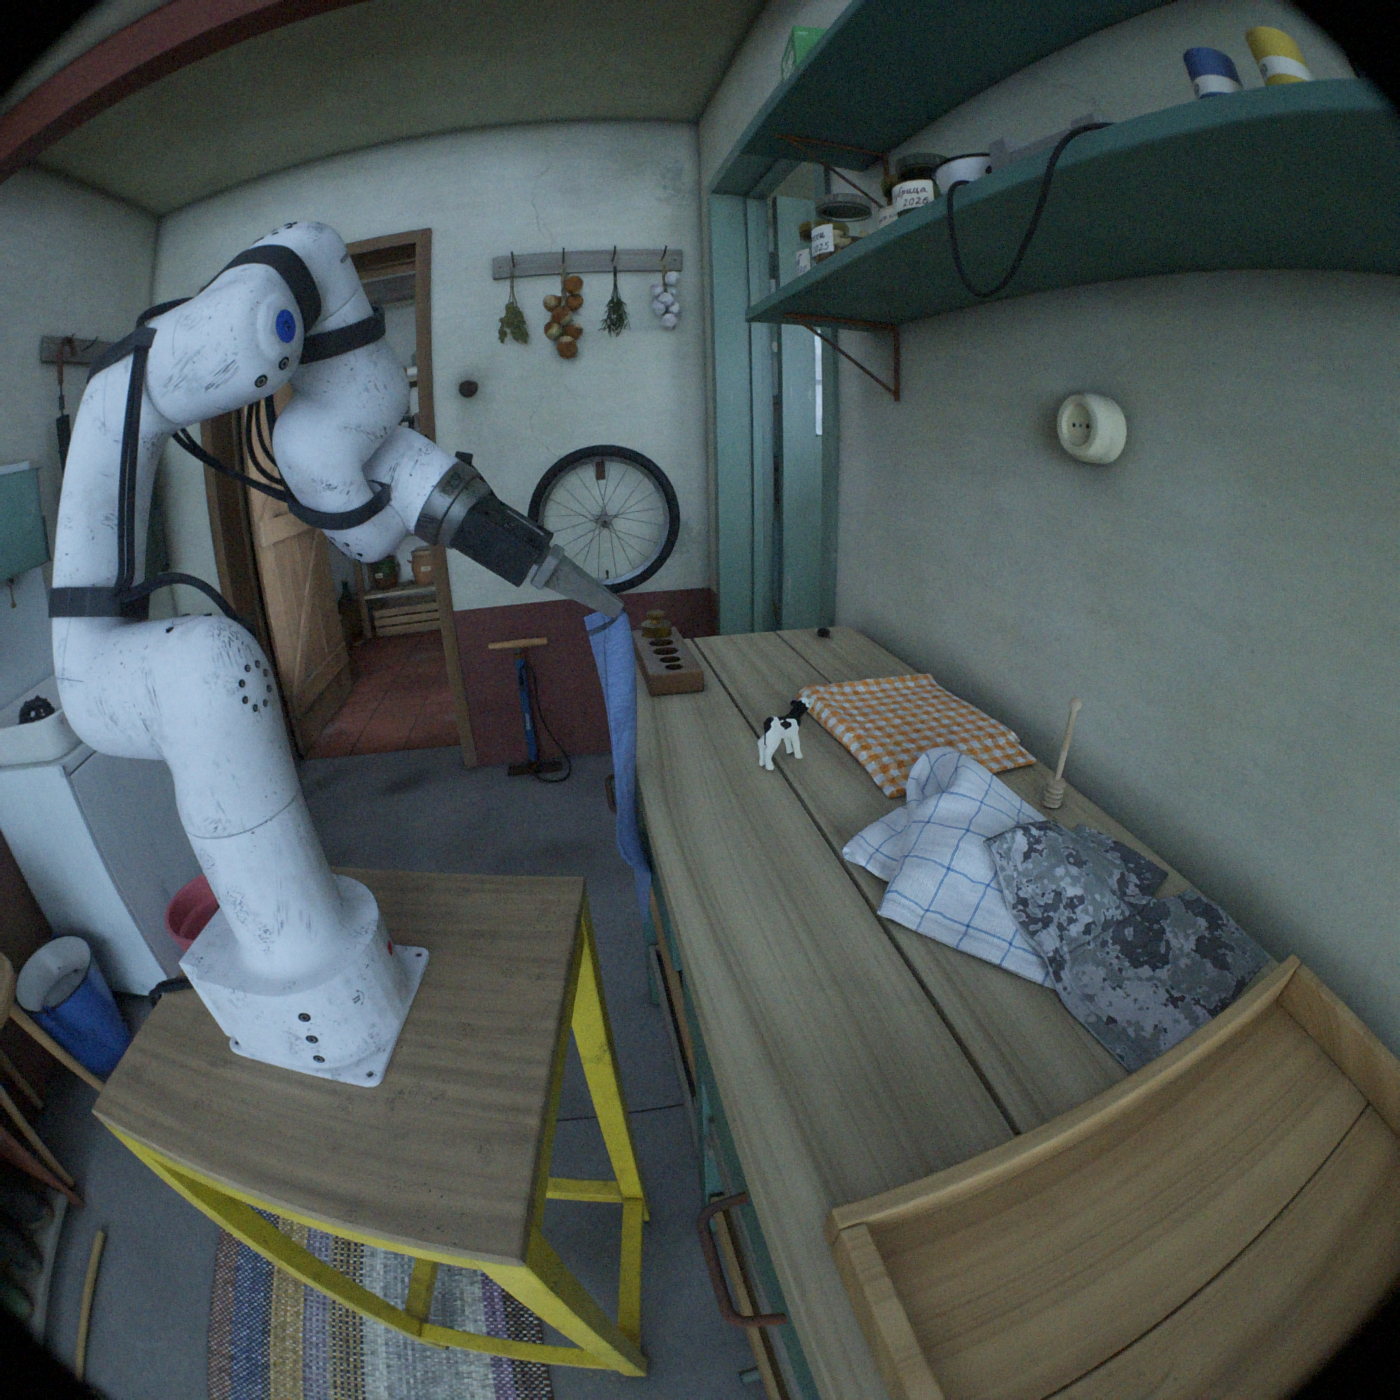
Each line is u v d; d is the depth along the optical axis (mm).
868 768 599
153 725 234
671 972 815
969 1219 201
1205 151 139
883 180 527
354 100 1008
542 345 1786
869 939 403
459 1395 444
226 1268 526
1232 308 285
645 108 1412
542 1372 510
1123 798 513
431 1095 308
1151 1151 204
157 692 231
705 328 1842
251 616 1985
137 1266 424
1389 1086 139
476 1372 490
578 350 1817
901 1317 143
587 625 591
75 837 868
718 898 452
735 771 625
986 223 341
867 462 965
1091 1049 286
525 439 1898
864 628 1066
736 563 2005
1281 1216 127
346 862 1719
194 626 245
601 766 2285
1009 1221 195
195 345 219
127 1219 510
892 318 741
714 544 2080
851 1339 158
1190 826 426
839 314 746
